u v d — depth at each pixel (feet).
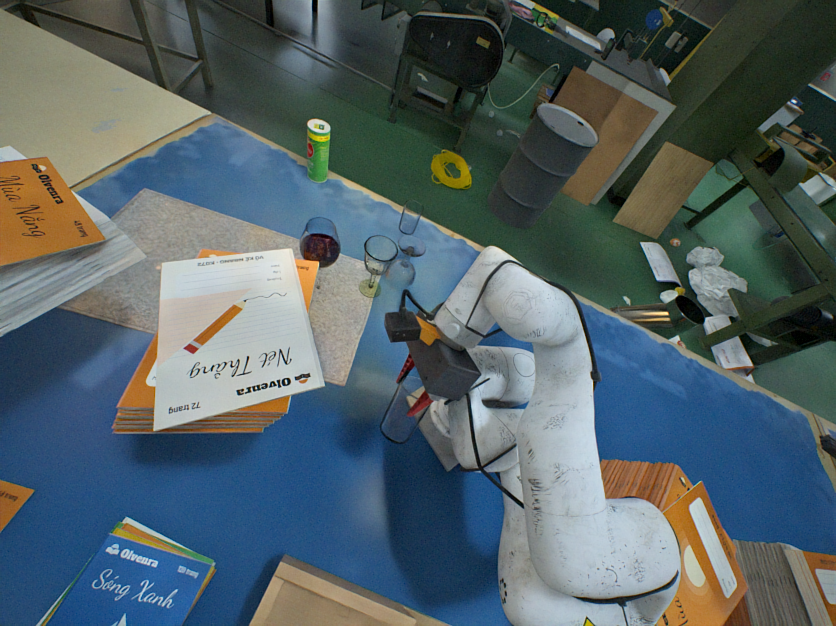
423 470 2.337
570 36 8.704
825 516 3.230
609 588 0.980
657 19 8.180
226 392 1.161
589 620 1.166
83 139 2.958
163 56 7.921
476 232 7.923
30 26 3.530
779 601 1.806
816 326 7.071
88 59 3.526
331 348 2.602
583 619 1.169
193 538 1.792
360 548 1.991
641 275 9.110
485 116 11.501
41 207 1.367
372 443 2.330
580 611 1.173
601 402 3.142
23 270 1.282
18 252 1.252
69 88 3.228
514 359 1.747
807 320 7.198
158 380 1.139
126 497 1.797
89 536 1.676
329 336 2.651
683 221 11.845
